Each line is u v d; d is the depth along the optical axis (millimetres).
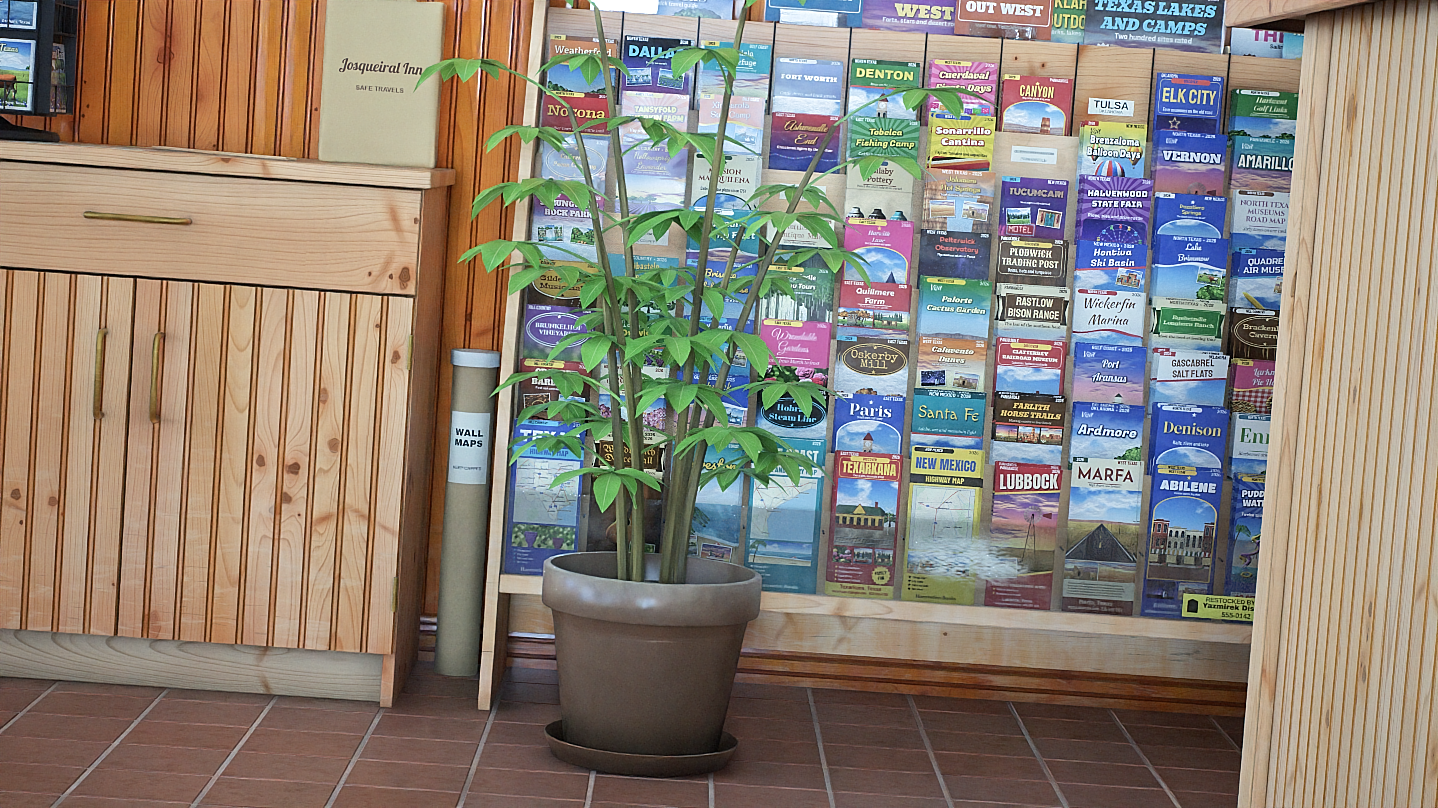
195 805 3645
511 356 4350
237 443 4275
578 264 4446
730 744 4127
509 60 4667
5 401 4270
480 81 4671
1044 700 4740
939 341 4410
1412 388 2760
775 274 4197
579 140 4039
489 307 4699
